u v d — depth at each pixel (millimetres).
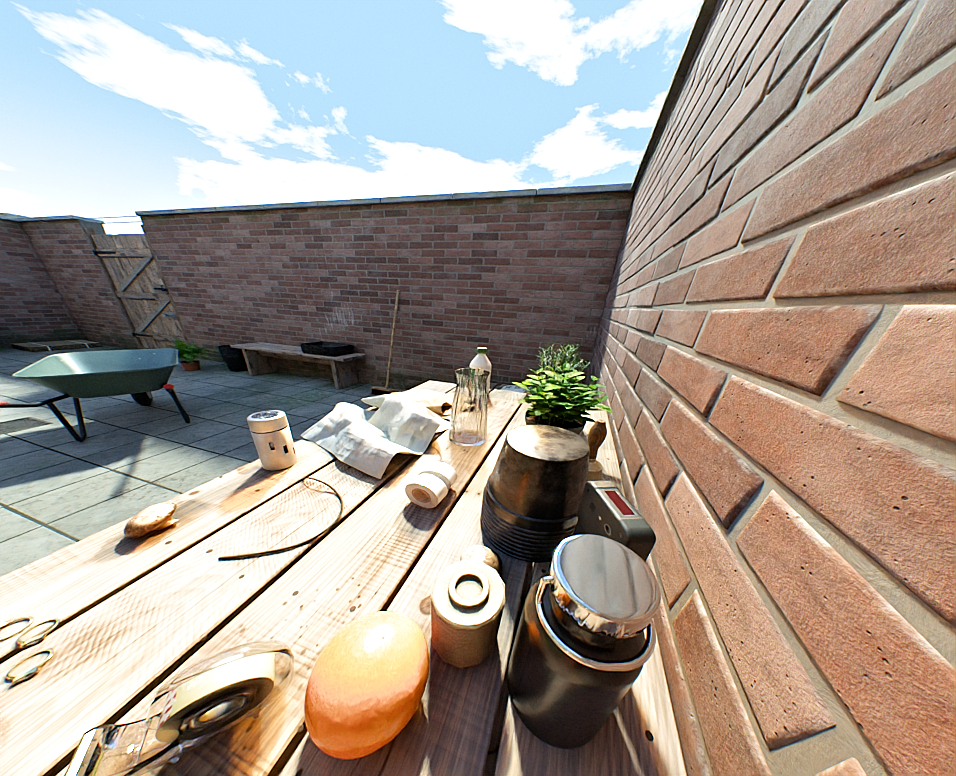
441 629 214
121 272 3729
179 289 3497
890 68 175
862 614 123
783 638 157
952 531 102
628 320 909
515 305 2377
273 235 2796
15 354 3682
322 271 2796
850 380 151
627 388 685
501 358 2608
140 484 1389
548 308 2308
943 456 111
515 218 2118
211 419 2128
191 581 289
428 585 298
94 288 3998
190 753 182
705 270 381
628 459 534
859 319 154
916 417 119
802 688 141
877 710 111
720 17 643
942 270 122
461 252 2332
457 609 211
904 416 123
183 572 298
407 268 2524
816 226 200
